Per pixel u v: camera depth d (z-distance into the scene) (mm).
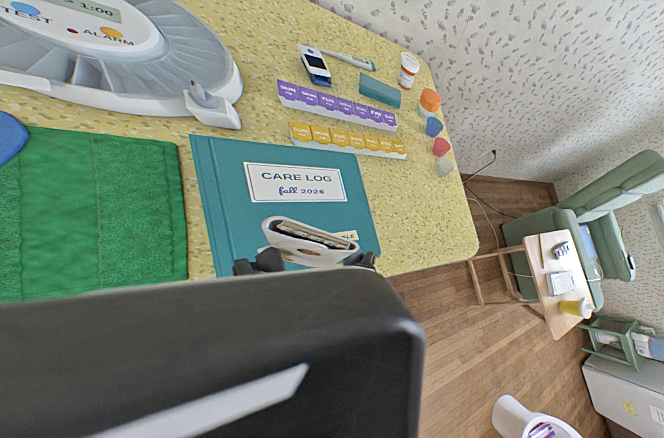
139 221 213
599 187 971
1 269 168
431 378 1012
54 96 200
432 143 479
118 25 210
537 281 711
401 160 419
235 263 131
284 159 277
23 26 179
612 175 916
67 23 192
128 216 210
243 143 256
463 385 1102
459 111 783
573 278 861
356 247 148
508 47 571
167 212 225
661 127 1306
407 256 379
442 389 1031
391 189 391
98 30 202
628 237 1636
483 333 1257
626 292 1725
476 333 1227
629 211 1598
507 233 1389
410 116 459
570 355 1725
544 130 1049
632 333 1518
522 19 507
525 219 1230
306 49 327
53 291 178
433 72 599
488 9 471
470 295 1266
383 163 394
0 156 178
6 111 187
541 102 829
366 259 174
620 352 1796
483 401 1149
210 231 223
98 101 208
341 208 305
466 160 1202
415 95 483
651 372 1492
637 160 831
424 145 464
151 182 223
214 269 238
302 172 286
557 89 774
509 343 1361
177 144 244
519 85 716
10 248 172
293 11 361
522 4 475
